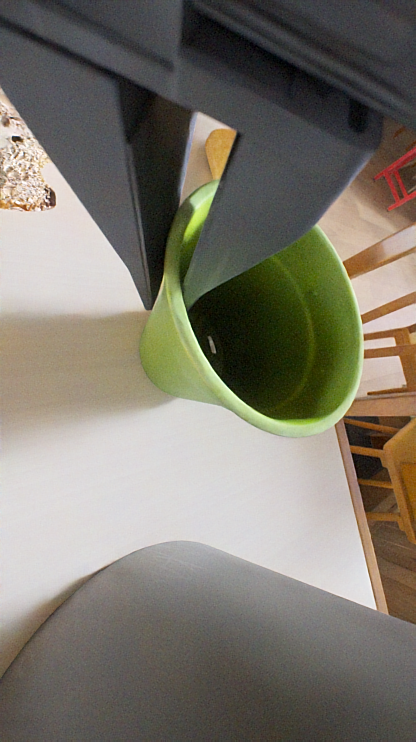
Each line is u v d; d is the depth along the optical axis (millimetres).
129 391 177
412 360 1270
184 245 115
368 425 1363
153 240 78
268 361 183
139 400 180
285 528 229
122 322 184
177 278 86
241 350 207
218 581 105
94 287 178
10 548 130
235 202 51
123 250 75
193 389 125
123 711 66
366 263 563
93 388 165
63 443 150
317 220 52
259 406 138
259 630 74
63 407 154
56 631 115
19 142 130
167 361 127
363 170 2653
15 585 128
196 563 126
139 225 64
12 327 148
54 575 137
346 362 143
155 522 170
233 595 93
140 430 176
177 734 56
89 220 185
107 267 186
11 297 150
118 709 67
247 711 54
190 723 56
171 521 176
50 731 74
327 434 287
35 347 152
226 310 203
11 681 108
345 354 146
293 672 59
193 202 96
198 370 83
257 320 192
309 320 166
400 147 3652
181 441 191
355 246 2190
